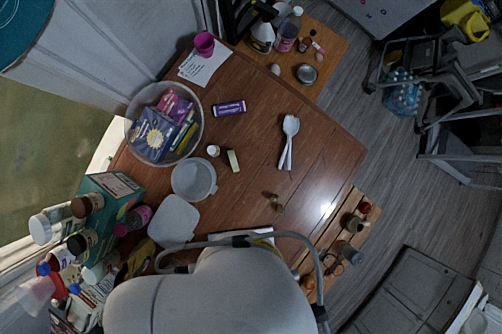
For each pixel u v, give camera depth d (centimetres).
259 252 13.4
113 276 57.1
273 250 15.1
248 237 13.8
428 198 164.6
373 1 106.1
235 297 8.5
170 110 54.4
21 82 21.7
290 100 64.5
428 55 95.6
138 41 44.5
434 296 101.3
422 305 105.7
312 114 65.5
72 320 38.0
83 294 41.1
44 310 51.8
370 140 153.2
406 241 164.4
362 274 160.8
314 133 66.0
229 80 62.3
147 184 61.6
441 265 111.6
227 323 7.2
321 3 142.3
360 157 68.2
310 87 84.1
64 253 33.9
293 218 67.0
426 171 162.3
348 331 149.0
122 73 45.7
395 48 142.4
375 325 130.6
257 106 63.6
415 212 163.4
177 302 8.3
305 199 67.0
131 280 9.9
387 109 153.5
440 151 142.0
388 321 122.8
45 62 21.0
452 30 75.9
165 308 8.0
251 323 7.1
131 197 51.4
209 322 7.2
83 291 42.0
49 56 21.1
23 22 10.0
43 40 17.9
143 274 63.0
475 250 186.7
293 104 64.7
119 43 36.4
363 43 148.1
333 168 67.3
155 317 7.6
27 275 40.1
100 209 40.6
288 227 67.0
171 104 54.1
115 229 43.4
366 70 149.7
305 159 66.2
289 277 11.0
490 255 169.5
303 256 102.2
